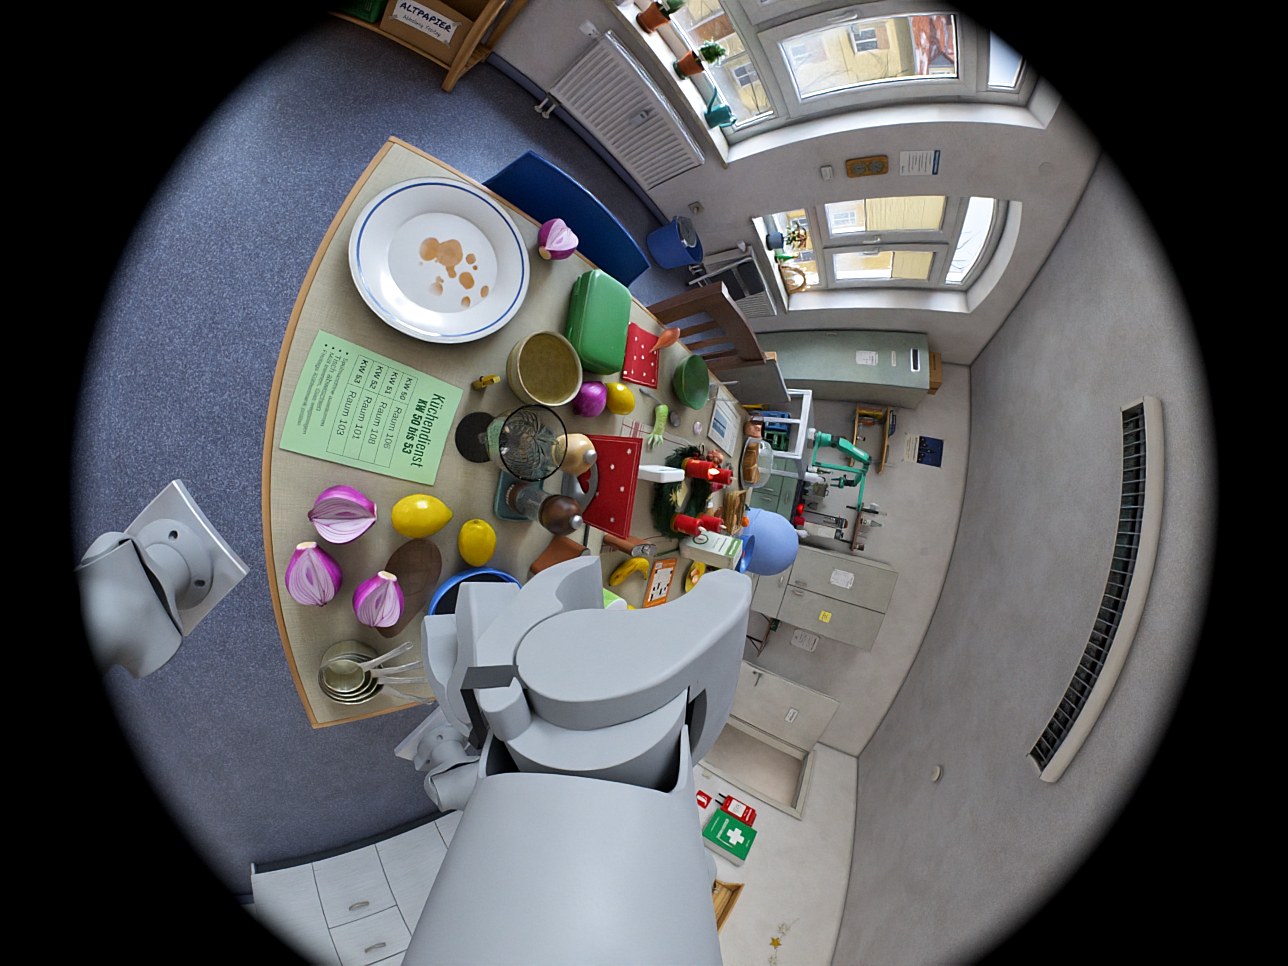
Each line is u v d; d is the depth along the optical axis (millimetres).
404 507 270
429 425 311
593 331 422
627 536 440
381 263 197
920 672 1627
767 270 1724
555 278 400
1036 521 744
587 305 402
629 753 50
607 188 1093
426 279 249
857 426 2332
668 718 61
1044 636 495
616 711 57
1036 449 781
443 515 313
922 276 1248
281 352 145
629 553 578
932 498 1936
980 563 1267
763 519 1694
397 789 717
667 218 1437
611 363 469
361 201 146
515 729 52
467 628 180
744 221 1319
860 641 1931
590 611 94
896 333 1777
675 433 793
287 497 180
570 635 80
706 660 76
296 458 185
